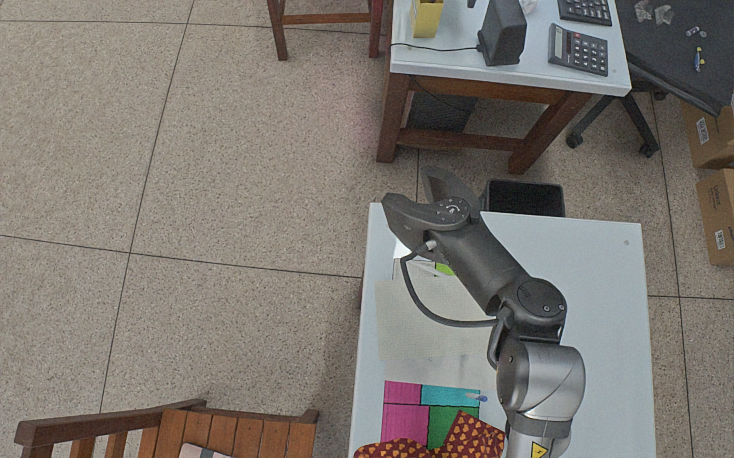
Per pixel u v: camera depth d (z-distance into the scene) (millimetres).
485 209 1514
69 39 2087
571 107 1346
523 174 1825
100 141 1899
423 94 1505
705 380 1544
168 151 1880
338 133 1901
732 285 1663
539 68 1125
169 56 2040
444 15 1180
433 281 940
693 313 1631
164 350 1613
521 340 470
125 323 1645
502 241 977
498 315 480
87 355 1603
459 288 930
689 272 1686
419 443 836
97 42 2076
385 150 1747
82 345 1615
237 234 1761
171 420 1129
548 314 469
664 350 1587
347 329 1639
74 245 1745
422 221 593
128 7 2144
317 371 1590
